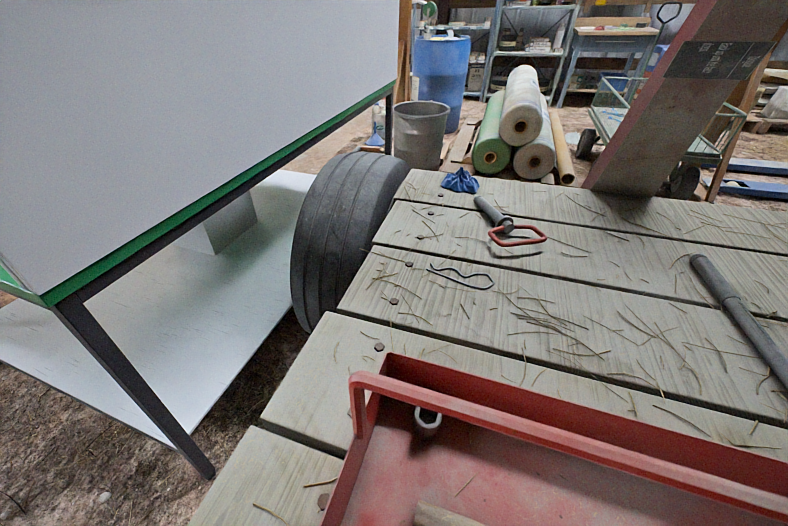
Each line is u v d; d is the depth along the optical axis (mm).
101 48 550
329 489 399
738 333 561
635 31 3826
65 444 1234
